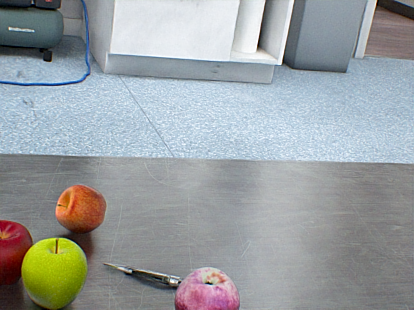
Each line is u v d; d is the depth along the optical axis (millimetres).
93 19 2803
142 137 2060
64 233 1068
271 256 1100
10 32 2551
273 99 2630
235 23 2634
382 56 3660
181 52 2595
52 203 1152
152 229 1122
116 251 1042
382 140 2376
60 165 1295
